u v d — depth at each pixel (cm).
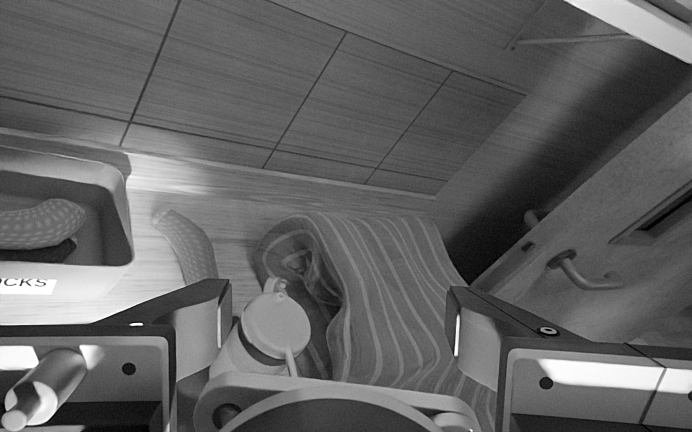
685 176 95.4
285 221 73.9
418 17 73.6
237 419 10.3
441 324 74.8
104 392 12.9
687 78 108.9
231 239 79.0
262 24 65.4
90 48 60.4
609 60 95.9
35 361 12.8
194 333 17.8
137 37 61.3
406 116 86.7
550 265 102.4
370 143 88.4
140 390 12.9
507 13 79.1
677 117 84.9
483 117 94.3
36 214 62.3
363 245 77.1
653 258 124.5
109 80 63.9
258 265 75.8
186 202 79.3
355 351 64.9
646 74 103.0
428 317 74.7
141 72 64.5
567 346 13.3
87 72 62.3
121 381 12.9
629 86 103.9
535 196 122.8
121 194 65.5
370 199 98.4
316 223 71.5
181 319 17.4
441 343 72.6
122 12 58.8
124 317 16.5
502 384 13.5
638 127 116.2
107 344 12.7
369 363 64.8
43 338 13.0
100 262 65.2
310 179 88.5
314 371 69.2
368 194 97.1
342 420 9.4
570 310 132.2
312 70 73.1
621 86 103.0
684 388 12.7
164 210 74.3
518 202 122.1
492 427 80.5
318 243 70.9
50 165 64.2
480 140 98.9
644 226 115.8
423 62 79.5
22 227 60.2
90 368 12.8
